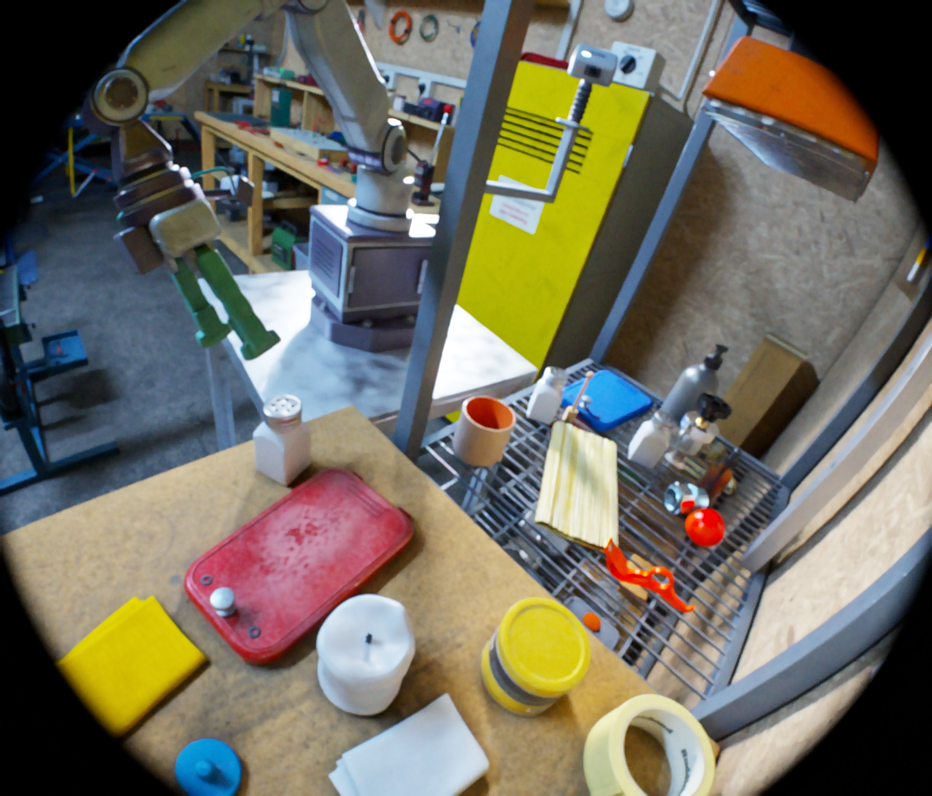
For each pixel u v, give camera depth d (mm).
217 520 424
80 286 2201
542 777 312
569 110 1166
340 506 459
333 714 316
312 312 835
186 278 384
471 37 1752
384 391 732
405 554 451
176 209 302
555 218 1305
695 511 624
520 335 1530
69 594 319
